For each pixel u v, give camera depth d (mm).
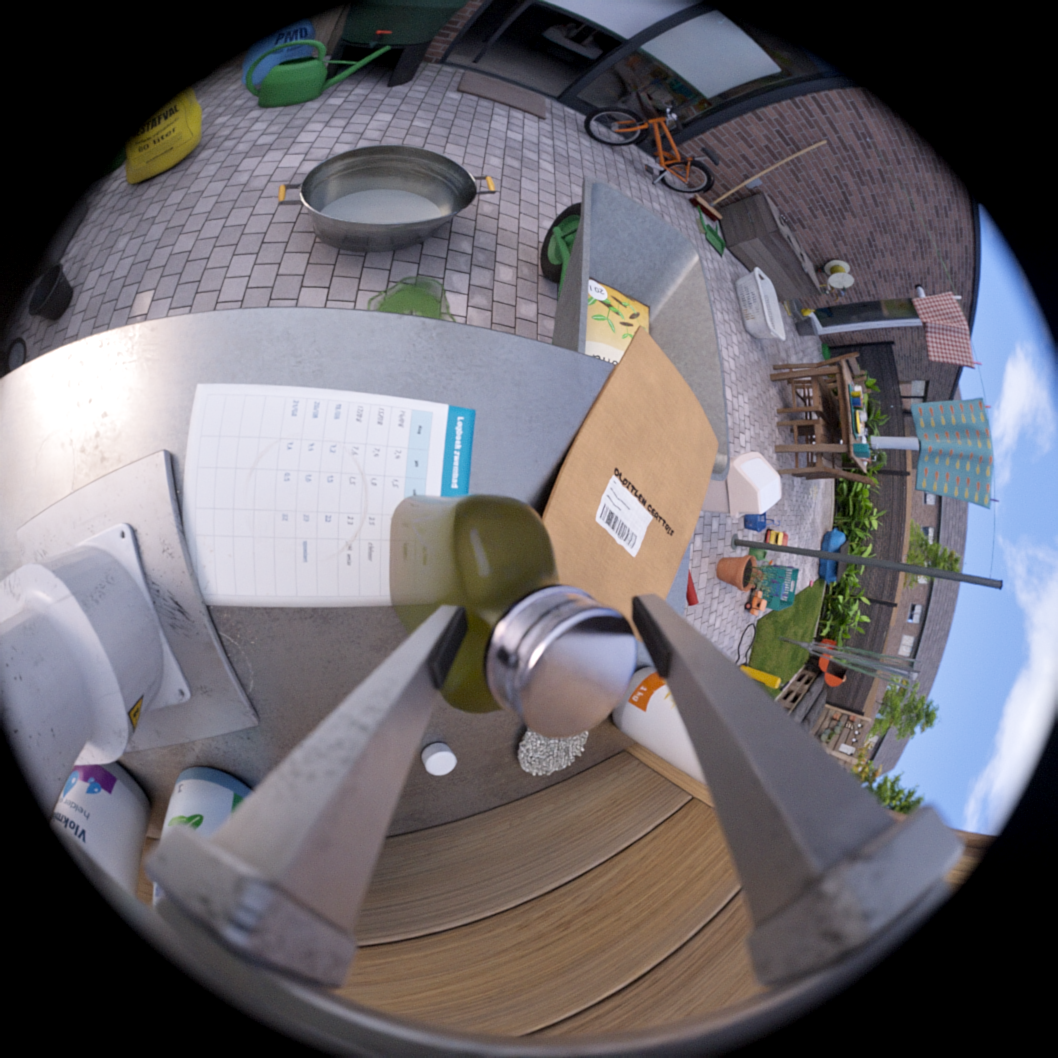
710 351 920
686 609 1944
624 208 695
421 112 757
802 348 3102
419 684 68
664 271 899
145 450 131
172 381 135
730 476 1331
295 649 203
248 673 184
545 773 335
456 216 1000
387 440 224
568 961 119
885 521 3495
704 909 148
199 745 156
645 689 351
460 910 172
